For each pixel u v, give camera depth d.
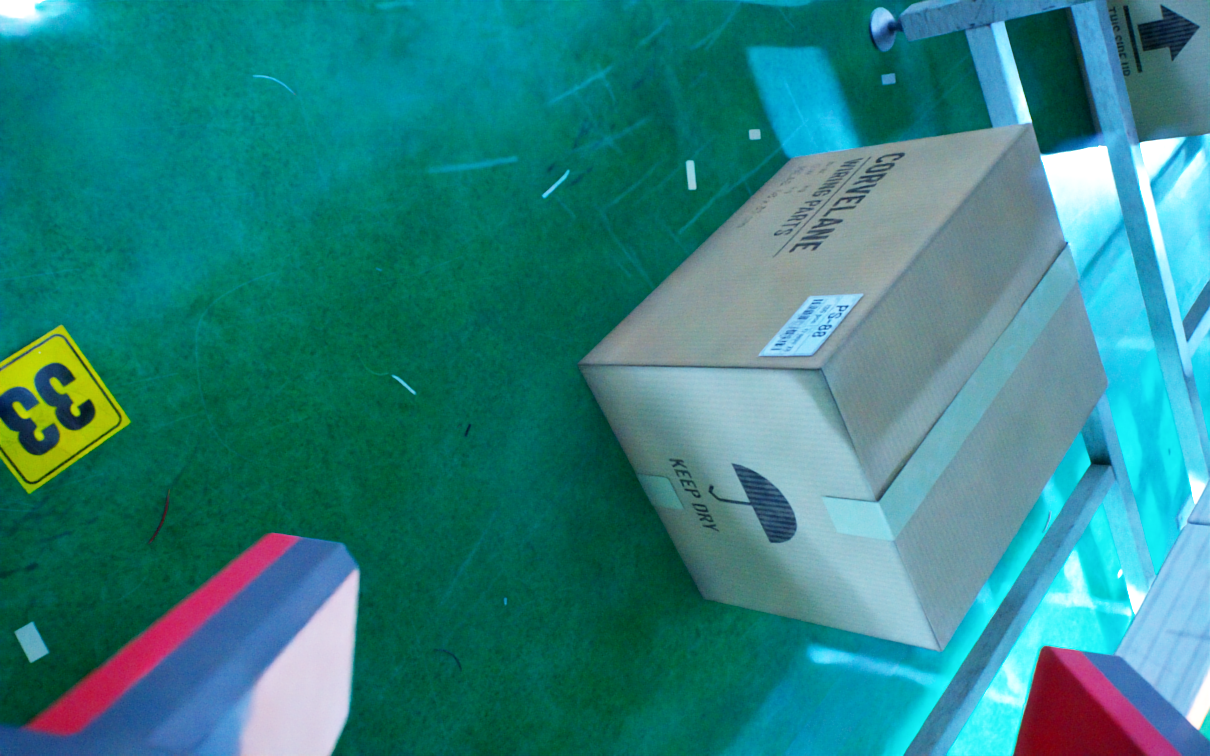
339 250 1.063
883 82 1.632
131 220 0.935
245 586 0.097
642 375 1.197
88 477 0.920
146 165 0.942
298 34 1.028
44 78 0.887
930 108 1.718
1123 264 2.182
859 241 1.200
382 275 1.095
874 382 1.076
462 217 1.155
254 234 1.007
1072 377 1.345
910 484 1.120
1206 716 0.402
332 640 0.105
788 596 1.288
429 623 1.146
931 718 1.518
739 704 1.472
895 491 1.103
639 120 1.315
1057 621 2.054
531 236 1.215
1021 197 1.248
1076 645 2.108
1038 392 1.290
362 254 1.080
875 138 1.626
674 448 1.245
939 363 1.149
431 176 1.128
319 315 1.052
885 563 1.139
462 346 1.161
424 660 1.144
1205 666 0.404
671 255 1.358
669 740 1.387
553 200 1.234
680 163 1.363
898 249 1.144
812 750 1.580
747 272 1.261
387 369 1.103
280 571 0.102
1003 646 1.588
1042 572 1.660
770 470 1.160
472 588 1.180
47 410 0.896
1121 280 2.178
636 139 1.313
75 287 0.908
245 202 1.000
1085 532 2.116
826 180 1.379
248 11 0.996
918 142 1.350
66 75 0.898
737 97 1.426
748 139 1.443
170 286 0.959
